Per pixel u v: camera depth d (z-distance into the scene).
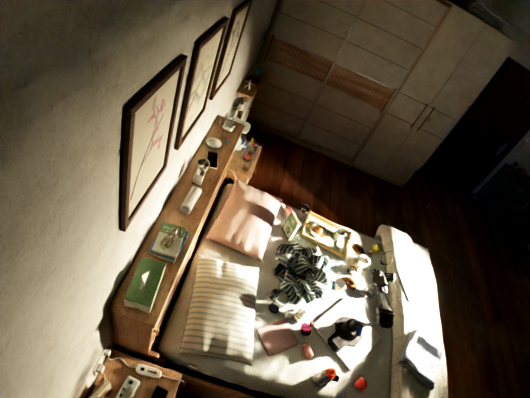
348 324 2.148
